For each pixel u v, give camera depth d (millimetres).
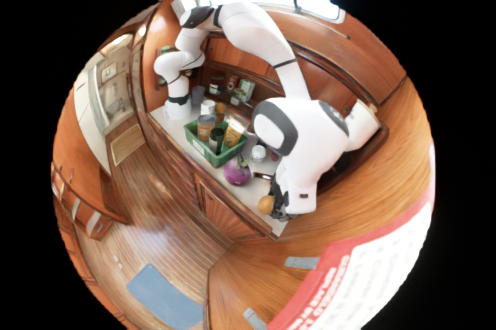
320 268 99
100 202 476
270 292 177
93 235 382
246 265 417
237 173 416
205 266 935
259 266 330
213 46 444
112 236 670
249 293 222
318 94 389
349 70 167
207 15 70
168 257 867
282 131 171
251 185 488
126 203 960
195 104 692
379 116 163
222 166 499
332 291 53
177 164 602
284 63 180
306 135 156
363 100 234
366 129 163
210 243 1077
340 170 278
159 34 162
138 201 1037
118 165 1120
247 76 492
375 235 56
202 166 475
